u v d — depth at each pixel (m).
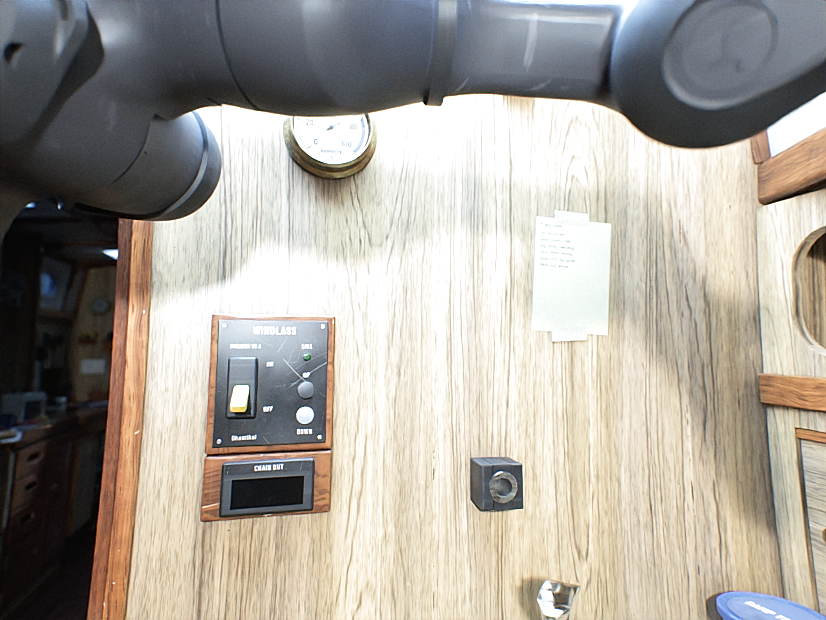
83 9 0.328
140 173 0.401
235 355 0.641
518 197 0.749
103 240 3.761
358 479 0.676
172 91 0.379
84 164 0.367
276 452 0.648
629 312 0.769
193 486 0.638
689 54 0.275
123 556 0.613
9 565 2.718
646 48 0.283
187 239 0.657
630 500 0.747
